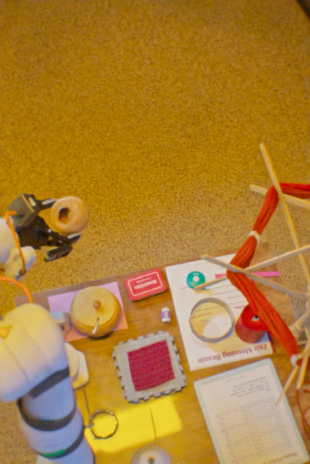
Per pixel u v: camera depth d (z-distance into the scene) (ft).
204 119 7.895
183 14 8.873
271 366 4.576
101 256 6.950
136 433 4.343
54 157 7.610
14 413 6.069
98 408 4.430
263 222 3.621
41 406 2.582
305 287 6.767
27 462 5.839
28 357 2.189
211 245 7.019
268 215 3.642
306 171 7.531
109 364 4.594
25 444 5.908
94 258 6.937
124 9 8.924
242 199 7.315
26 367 2.186
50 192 7.341
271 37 8.688
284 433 4.327
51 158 7.603
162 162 7.567
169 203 7.296
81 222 3.798
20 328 2.221
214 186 7.407
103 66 8.349
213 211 7.238
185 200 7.304
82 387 4.505
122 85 8.187
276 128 7.855
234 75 8.294
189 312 4.802
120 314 4.671
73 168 7.524
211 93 8.127
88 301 4.614
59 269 6.846
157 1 9.023
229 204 7.283
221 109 7.991
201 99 8.083
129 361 4.526
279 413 4.399
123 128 7.821
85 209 3.824
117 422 4.325
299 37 8.694
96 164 7.551
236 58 8.454
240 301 4.849
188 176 7.469
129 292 4.808
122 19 8.816
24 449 5.896
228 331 4.636
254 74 8.299
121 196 7.313
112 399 4.464
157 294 4.875
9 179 7.429
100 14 8.873
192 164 7.571
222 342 4.683
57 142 7.701
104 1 9.032
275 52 8.512
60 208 3.827
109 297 4.631
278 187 3.686
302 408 4.432
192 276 4.902
